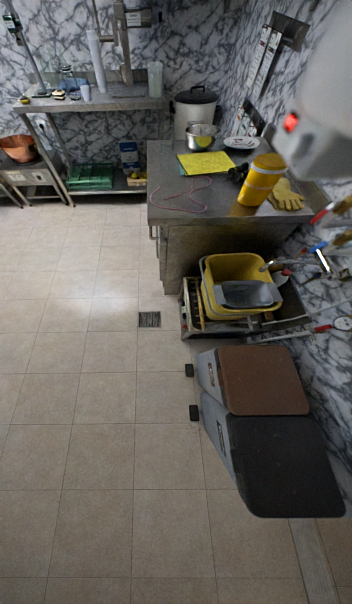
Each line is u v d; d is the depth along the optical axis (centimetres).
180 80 148.7
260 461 55.8
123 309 148.1
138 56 136.6
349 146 21.9
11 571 85.1
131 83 135.7
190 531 89.8
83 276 164.6
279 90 86.6
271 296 68.8
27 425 112.1
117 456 104.1
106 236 188.1
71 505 95.1
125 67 128.2
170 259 96.5
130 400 117.2
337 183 60.6
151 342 134.8
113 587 82.3
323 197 63.2
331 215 44.7
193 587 81.8
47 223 199.6
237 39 126.3
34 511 94.3
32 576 84.3
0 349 134.8
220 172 80.2
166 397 117.6
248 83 107.9
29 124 137.1
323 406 68.6
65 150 191.9
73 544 88.7
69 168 215.2
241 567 84.2
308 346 74.6
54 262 173.1
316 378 71.3
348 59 17.3
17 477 100.8
